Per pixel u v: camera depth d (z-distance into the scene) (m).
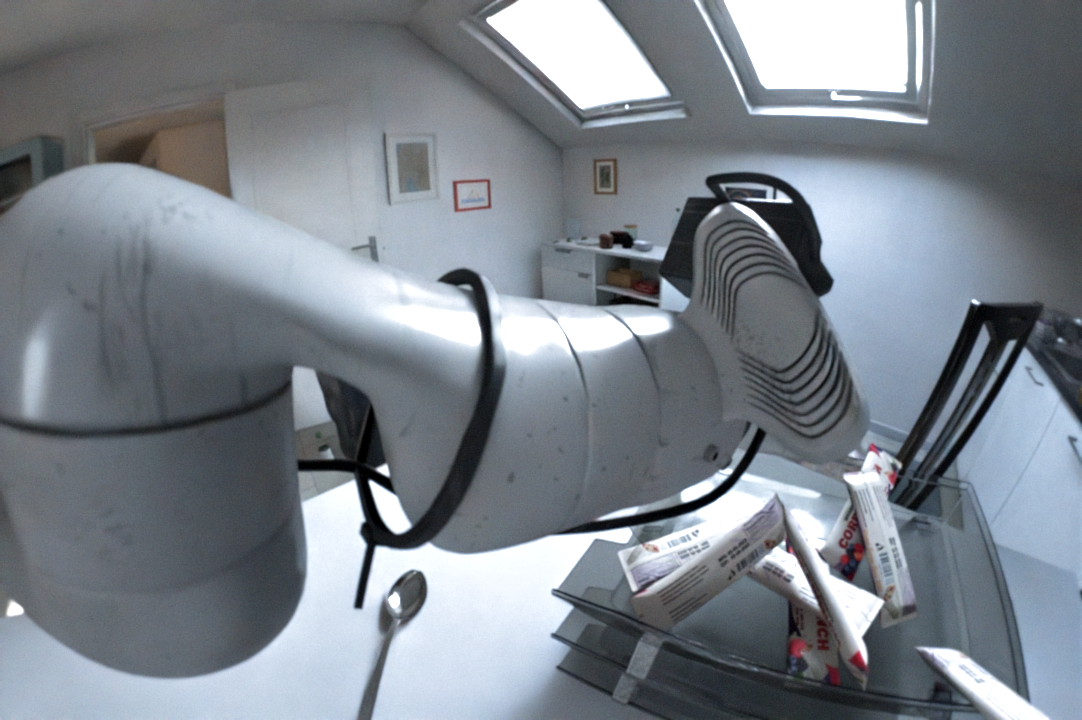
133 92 0.904
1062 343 0.782
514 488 0.070
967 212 1.180
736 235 0.112
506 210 2.814
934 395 0.510
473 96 2.331
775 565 0.253
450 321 0.065
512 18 1.690
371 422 0.112
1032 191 0.878
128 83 0.864
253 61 1.316
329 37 1.552
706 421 0.109
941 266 1.358
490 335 0.070
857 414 0.083
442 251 2.533
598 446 0.082
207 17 0.985
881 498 0.262
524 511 0.073
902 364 1.631
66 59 0.532
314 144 1.618
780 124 1.686
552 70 2.092
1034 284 0.977
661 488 0.108
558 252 2.806
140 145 2.187
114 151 1.961
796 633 0.200
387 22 1.720
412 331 0.057
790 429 0.097
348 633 0.360
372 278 0.058
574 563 0.493
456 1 1.535
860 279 1.717
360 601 0.076
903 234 1.473
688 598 0.233
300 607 0.379
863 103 1.298
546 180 3.002
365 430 0.110
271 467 0.055
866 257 1.660
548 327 0.088
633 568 0.285
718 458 0.121
